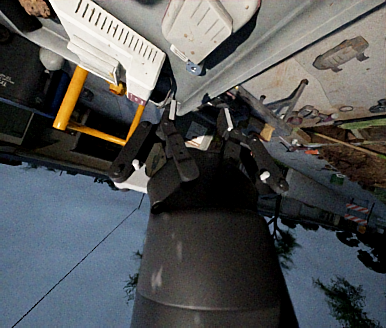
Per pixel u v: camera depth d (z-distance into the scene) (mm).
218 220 55
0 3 247
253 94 1483
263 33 182
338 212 6459
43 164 6742
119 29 231
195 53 175
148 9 202
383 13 630
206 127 1211
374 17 652
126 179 90
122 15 226
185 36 157
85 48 239
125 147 97
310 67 988
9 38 1832
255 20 171
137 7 205
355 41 738
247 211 62
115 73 265
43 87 2250
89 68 290
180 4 137
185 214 58
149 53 254
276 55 161
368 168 1984
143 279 56
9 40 1843
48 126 5543
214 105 949
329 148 2093
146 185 91
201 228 53
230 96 759
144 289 52
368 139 1634
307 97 1271
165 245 55
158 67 264
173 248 52
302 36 135
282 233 9830
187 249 50
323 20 121
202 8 124
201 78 315
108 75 306
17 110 3624
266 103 1559
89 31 216
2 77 1834
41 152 5570
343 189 4805
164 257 52
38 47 1985
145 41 250
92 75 2428
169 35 162
